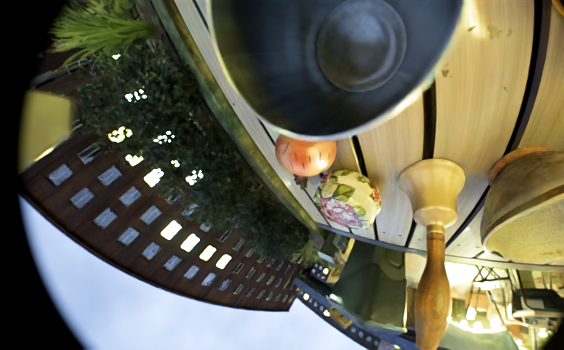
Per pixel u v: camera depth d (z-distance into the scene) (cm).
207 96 46.5
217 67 18.2
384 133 12.3
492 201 5.2
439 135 9.1
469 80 5.3
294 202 81.1
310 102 7.4
